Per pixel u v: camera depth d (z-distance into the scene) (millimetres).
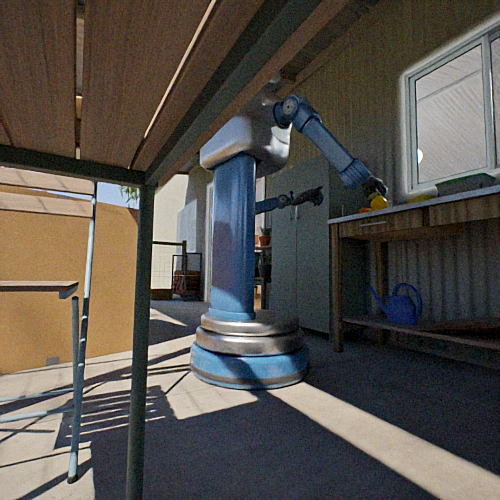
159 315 3342
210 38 256
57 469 713
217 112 320
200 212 5554
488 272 1623
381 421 976
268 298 3471
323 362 1631
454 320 1412
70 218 1592
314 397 1160
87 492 640
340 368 1530
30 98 349
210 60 282
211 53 273
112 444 820
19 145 480
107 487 656
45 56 280
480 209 1230
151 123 430
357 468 735
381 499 634
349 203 2247
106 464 735
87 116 387
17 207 928
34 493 635
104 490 647
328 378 1377
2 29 250
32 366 1442
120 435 866
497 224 1611
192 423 943
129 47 267
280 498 632
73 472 673
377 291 2133
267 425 938
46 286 642
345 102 2581
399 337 2043
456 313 1758
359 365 1587
